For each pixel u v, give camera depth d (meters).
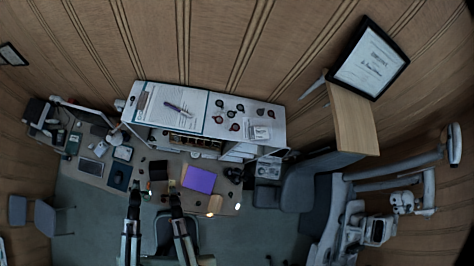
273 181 1.964
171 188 0.987
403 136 0.771
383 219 0.651
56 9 0.326
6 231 0.520
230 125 0.704
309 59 0.469
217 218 1.740
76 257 1.240
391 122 0.652
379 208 0.957
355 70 0.385
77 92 0.974
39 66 0.657
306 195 1.431
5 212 0.608
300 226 1.696
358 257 0.906
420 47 0.176
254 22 0.394
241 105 0.744
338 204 1.284
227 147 0.930
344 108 0.419
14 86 0.844
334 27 0.323
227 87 0.728
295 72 0.552
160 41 0.512
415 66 0.249
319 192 1.575
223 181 1.205
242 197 1.860
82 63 0.646
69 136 1.159
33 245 0.865
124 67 0.669
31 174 1.154
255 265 1.516
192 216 1.502
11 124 0.862
